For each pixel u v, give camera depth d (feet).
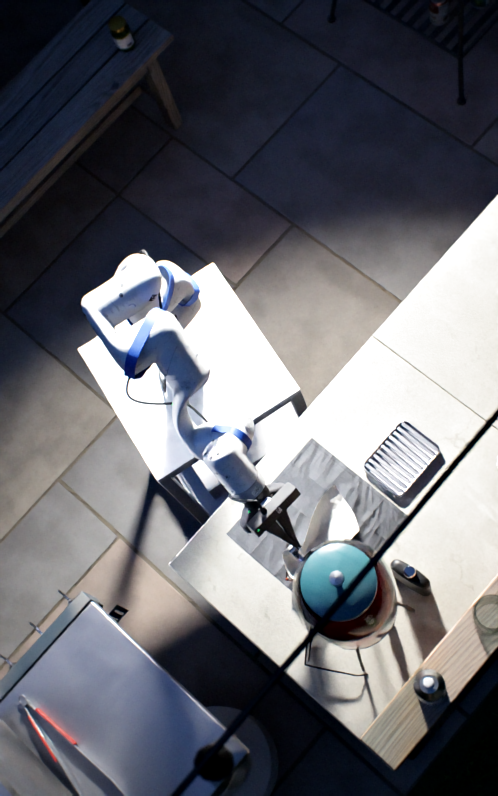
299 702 10.589
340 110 12.619
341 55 12.858
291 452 8.239
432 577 7.768
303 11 13.146
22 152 11.427
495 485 7.902
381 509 7.982
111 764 7.774
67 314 12.366
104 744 7.827
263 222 12.319
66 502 11.642
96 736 7.855
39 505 11.683
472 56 12.557
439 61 12.609
